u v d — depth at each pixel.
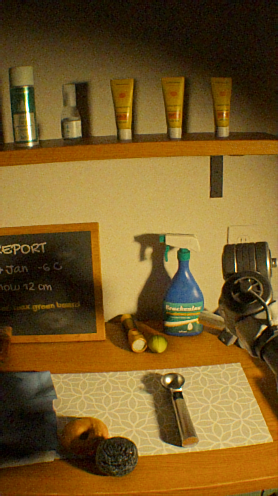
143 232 1.015
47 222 0.994
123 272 1.051
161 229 1.014
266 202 1.001
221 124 0.815
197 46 0.861
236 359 0.911
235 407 0.757
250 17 0.838
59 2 0.811
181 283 0.969
